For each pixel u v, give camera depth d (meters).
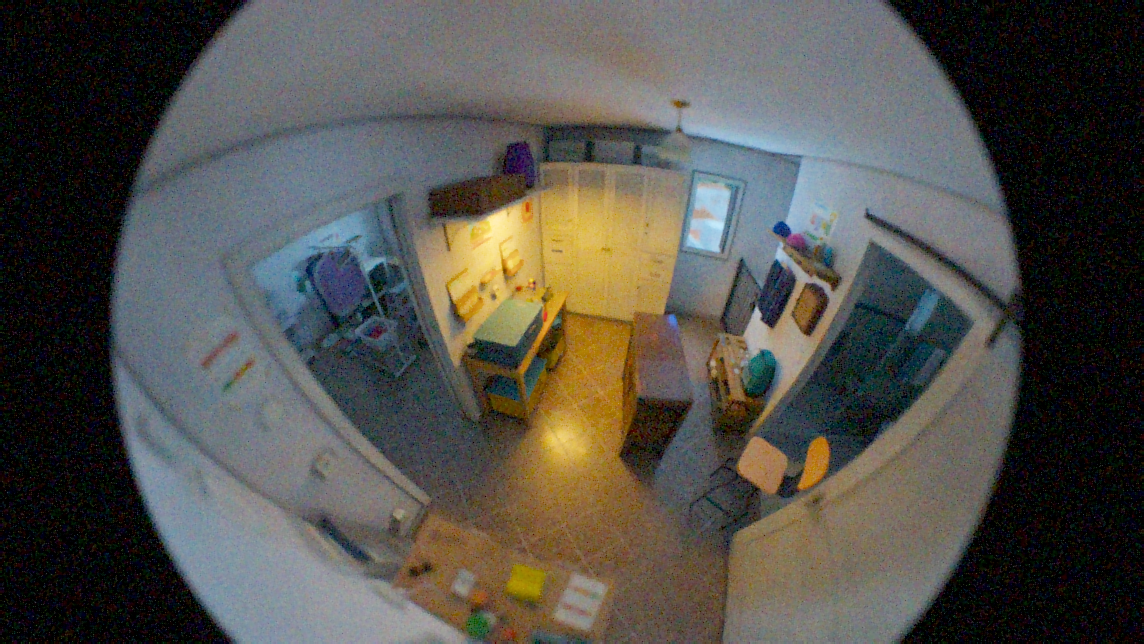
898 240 0.630
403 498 1.422
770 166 2.228
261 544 0.272
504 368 1.882
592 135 2.706
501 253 2.309
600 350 3.180
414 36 0.277
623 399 2.402
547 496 1.831
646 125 2.047
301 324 2.894
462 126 1.386
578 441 2.231
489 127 1.652
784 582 0.700
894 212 0.629
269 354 0.621
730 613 0.929
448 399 2.571
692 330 3.477
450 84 0.649
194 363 0.319
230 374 0.458
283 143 0.478
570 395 2.647
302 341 2.899
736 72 0.428
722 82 0.536
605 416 2.439
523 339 1.876
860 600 0.265
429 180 1.291
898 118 0.197
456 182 1.518
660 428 1.831
